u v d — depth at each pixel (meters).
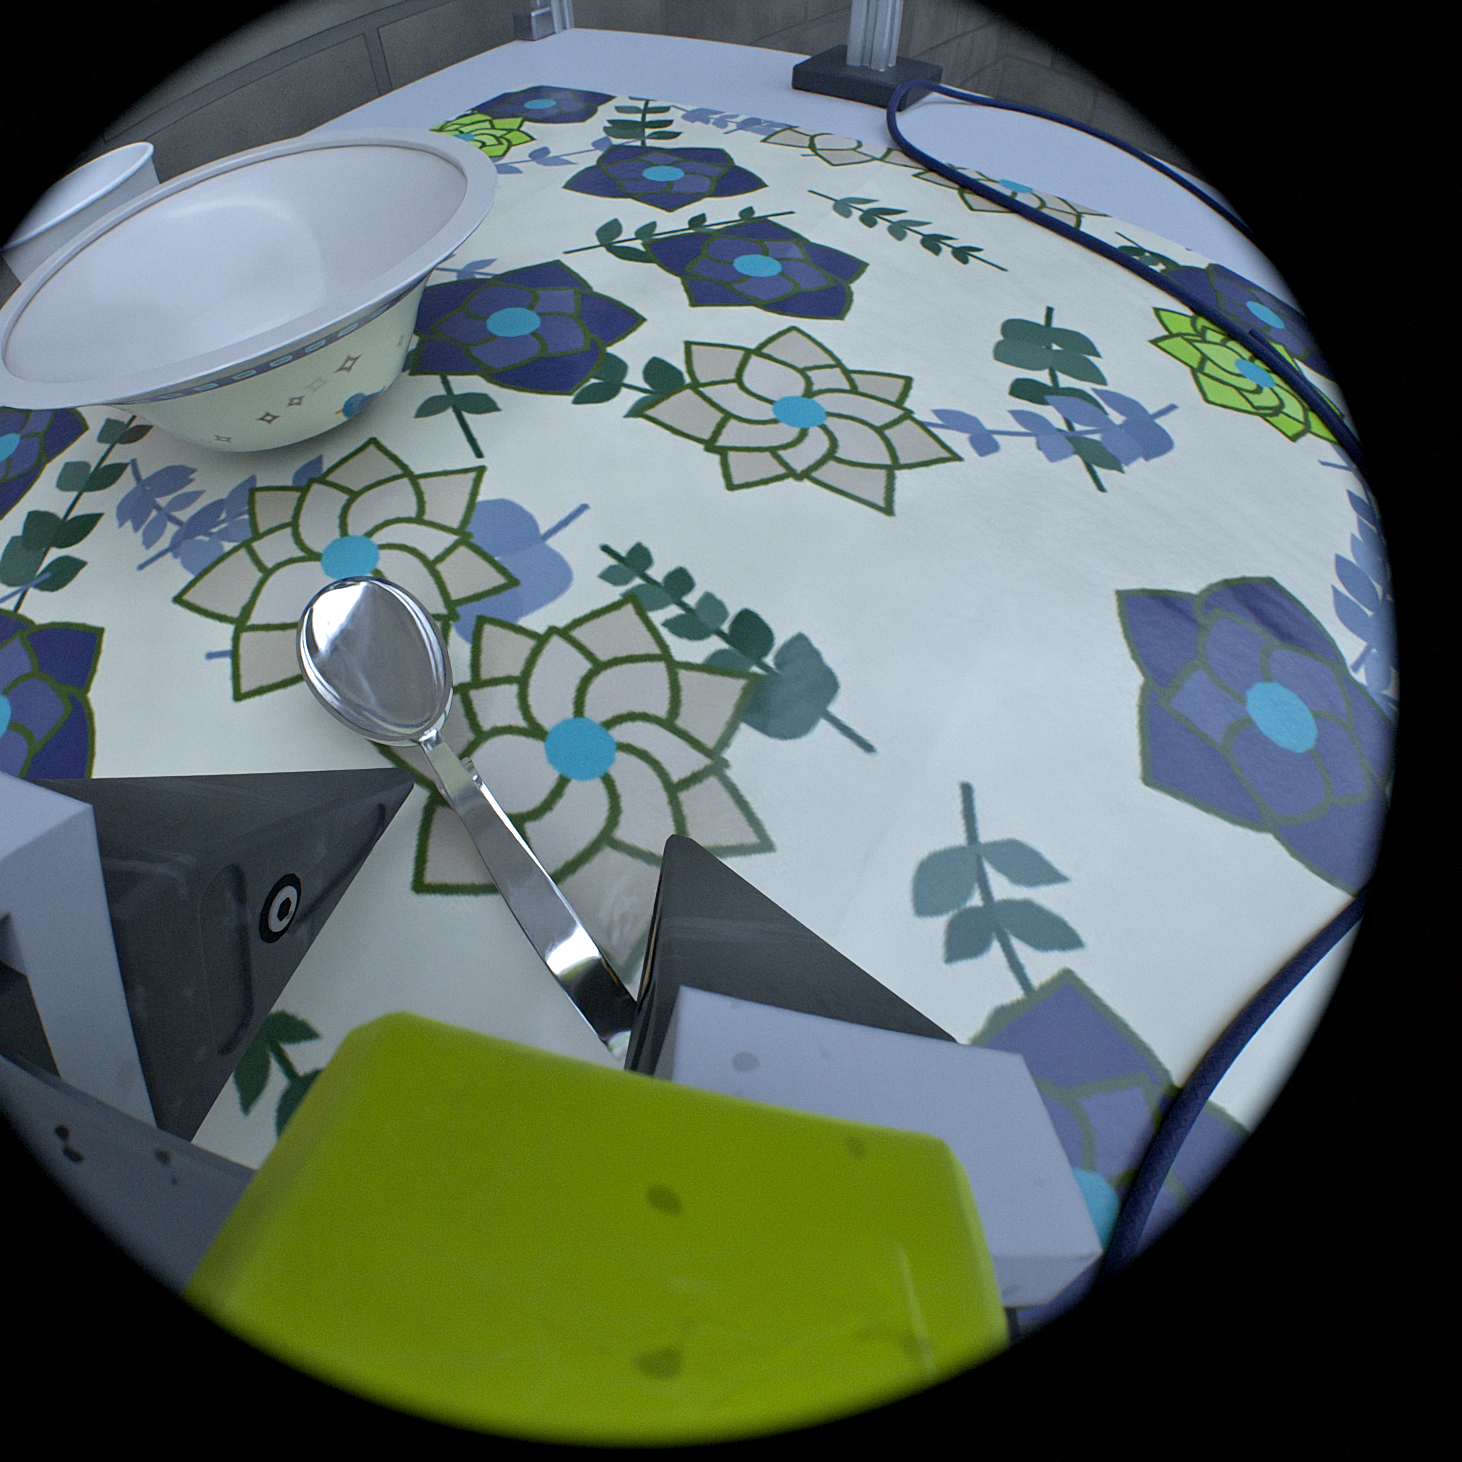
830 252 0.206
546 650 0.134
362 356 0.141
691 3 0.534
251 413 0.137
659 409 0.169
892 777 0.117
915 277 0.197
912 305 0.189
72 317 0.144
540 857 0.113
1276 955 0.096
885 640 0.131
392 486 0.161
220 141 0.308
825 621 0.134
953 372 0.172
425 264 0.119
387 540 0.152
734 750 0.121
